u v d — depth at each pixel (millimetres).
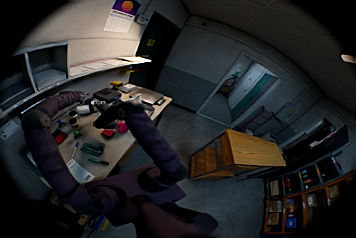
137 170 510
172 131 2128
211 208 1074
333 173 540
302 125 1860
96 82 823
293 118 2134
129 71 1121
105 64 621
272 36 853
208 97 2447
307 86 1439
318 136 2107
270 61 1473
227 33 1332
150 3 448
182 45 1721
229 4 490
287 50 994
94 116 773
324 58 432
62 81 333
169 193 456
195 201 1140
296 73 1397
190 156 1754
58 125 536
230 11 659
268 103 2125
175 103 2795
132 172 490
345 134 475
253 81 3132
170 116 2466
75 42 339
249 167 876
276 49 1237
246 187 1520
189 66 2036
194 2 640
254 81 3031
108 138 685
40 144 128
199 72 2085
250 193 1412
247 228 724
